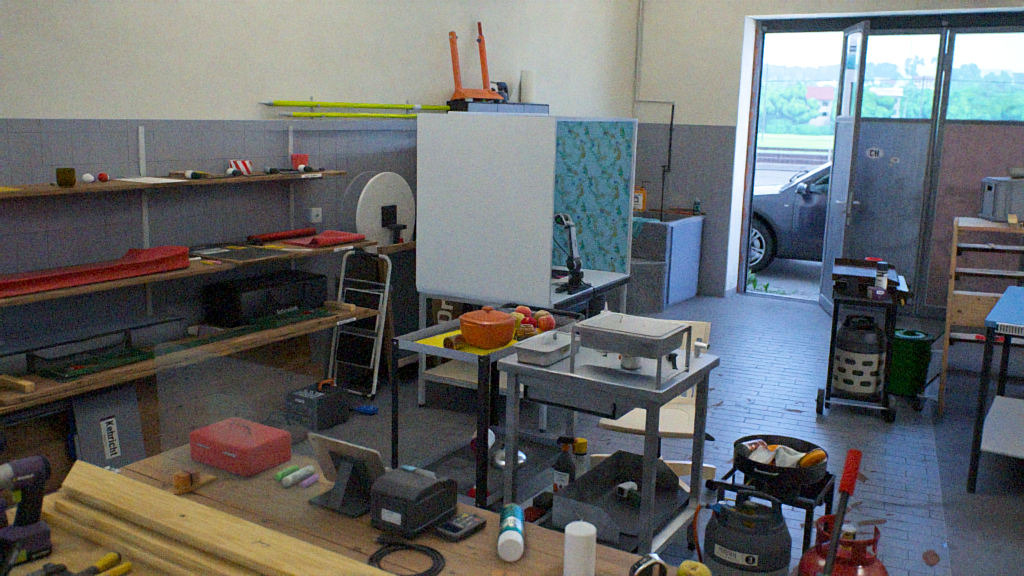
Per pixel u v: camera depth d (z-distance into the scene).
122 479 2.328
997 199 5.676
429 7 6.529
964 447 5.242
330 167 5.857
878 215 8.815
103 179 4.375
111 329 4.435
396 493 2.281
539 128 5.004
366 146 6.125
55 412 4.244
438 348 3.803
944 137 8.411
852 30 8.299
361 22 5.952
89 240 4.487
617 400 3.419
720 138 9.151
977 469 4.564
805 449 3.680
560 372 3.494
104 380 4.001
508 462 3.716
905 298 5.516
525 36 7.658
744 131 9.254
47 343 4.157
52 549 2.101
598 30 8.749
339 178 5.940
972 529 4.188
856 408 5.901
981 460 5.047
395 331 5.991
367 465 2.429
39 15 4.152
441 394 5.969
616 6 9.009
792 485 3.416
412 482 2.312
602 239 6.260
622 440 5.215
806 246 10.355
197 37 4.889
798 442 3.699
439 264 5.456
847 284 5.457
